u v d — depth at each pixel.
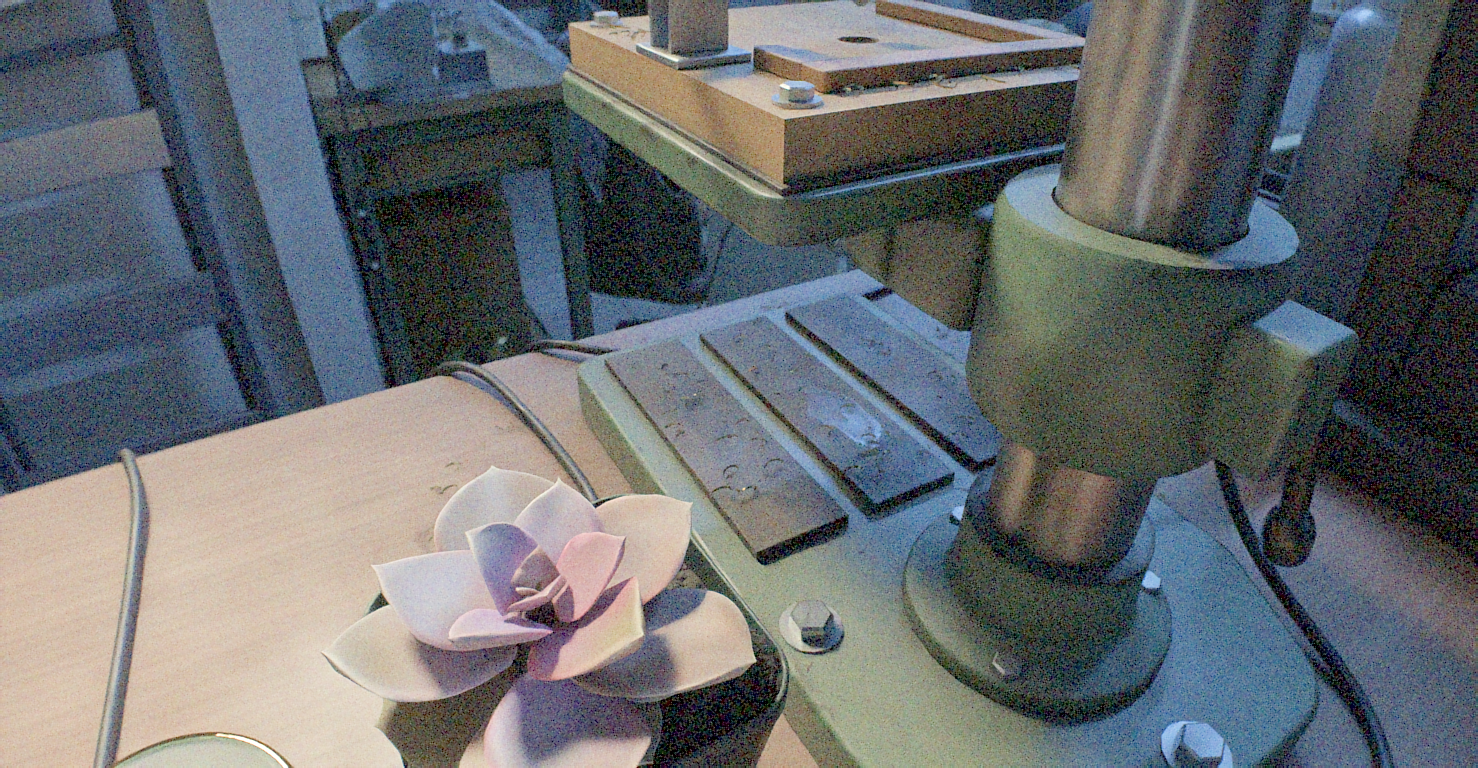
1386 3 0.387
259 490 0.368
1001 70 0.238
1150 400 0.185
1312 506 0.360
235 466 0.383
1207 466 0.386
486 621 0.170
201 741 0.187
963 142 0.223
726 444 0.346
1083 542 0.230
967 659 0.249
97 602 0.306
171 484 0.370
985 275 0.213
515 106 1.403
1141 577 0.240
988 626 0.254
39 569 0.320
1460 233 0.324
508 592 0.176
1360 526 0.348
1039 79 0.231
